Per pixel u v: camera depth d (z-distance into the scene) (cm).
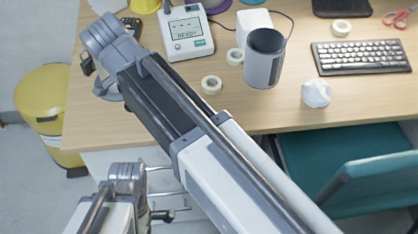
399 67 107.9
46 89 141.6
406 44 114.5
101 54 56.8
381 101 101.9
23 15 138.5
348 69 107.5
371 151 123.1
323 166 120.0
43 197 165.6
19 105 140.0
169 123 47.9
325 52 110.1
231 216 40.4
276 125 97.6
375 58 108.9
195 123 47.8
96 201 53.8
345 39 115.9
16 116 183.7
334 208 111.9
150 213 80.4
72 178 170.8
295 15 122.5
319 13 120.9
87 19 121.9
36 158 176.9
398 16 120.6
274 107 100.9
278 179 42.7
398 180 89.9
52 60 157.9
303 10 123.9
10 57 153.9
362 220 158.8
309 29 118.6
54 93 140.8
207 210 46.5
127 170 70.7
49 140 152.1
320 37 116.5
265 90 104.4
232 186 42.2
